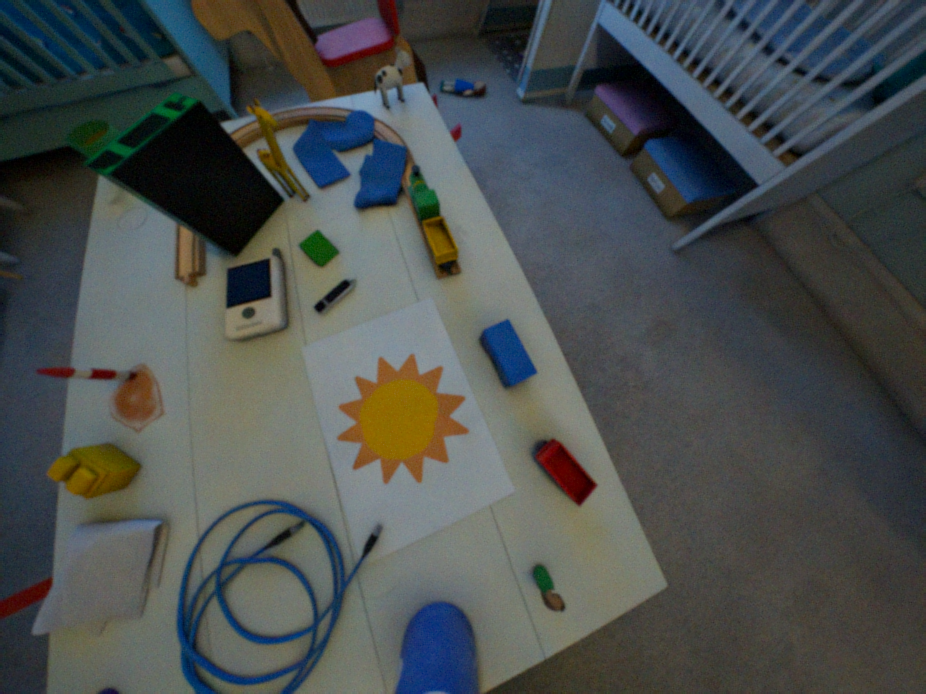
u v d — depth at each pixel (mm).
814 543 679
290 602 213
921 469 761
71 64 722
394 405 273
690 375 825
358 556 228
